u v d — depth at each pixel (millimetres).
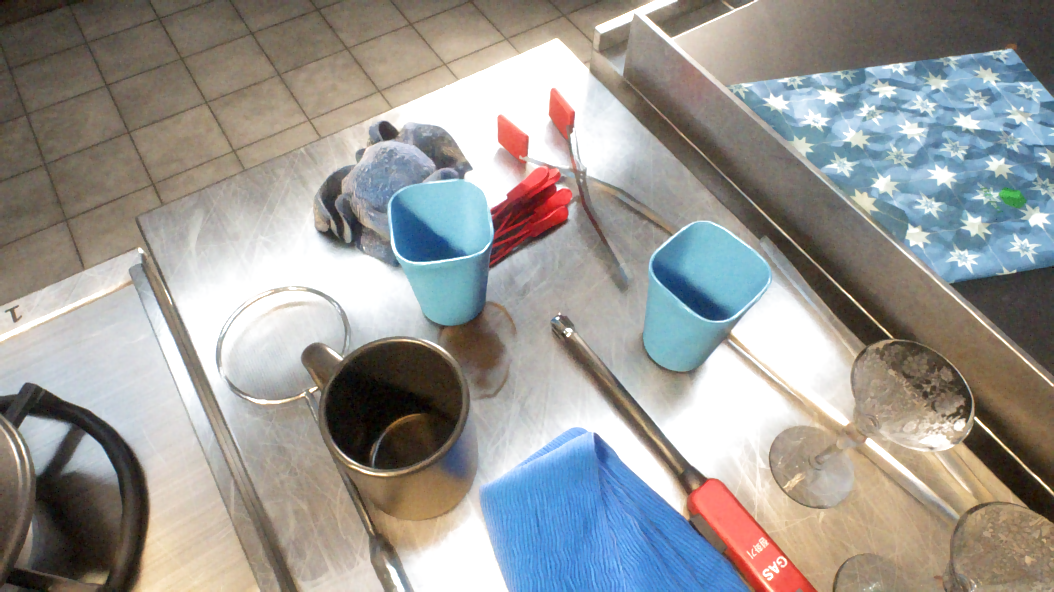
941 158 552
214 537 440
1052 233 514
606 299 500
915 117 576
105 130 1652
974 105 585
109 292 533
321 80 1759
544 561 380
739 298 433
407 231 447
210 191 546
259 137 1650
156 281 543
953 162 550
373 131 536
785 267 512
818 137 562
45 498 451
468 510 419
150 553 435
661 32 554
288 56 1804
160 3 1908
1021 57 622
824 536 415
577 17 1914
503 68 629
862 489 431
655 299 408
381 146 510
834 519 421
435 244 475
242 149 1629
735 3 687
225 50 1812
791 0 659
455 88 614
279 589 407
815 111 578
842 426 439
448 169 534
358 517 415
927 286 439
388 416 439
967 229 515
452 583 397
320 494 422
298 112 1697
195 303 491
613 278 510
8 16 1866
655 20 655
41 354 506
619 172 566
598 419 452
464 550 406
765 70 606
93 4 1900
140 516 446
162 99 1711
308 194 546
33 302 524
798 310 499
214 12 1893
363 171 502
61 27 1846
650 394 462
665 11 653
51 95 1710
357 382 378
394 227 418
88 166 1591
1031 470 438
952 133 567
